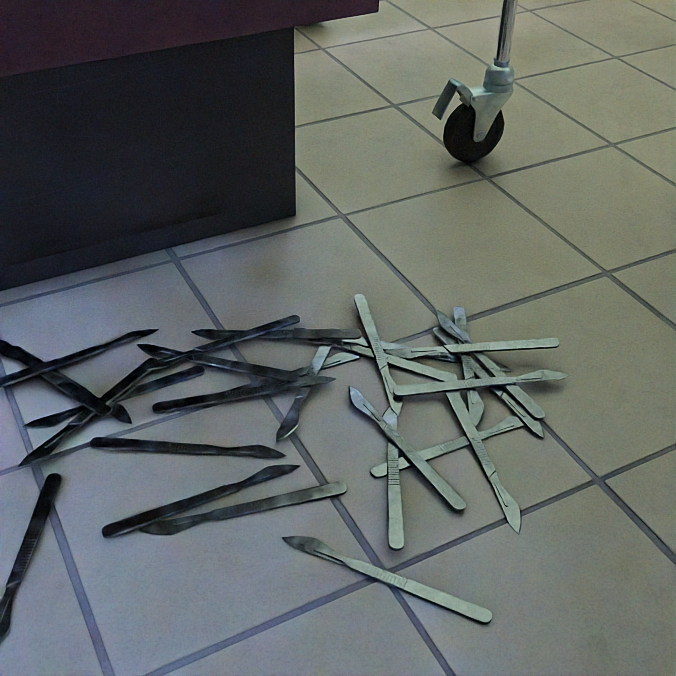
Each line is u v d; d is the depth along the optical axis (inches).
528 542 25.05
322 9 29.08
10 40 25.11
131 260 35.12
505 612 23.32
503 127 41.07
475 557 24.63
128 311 32.65
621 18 56.49
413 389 29.29
